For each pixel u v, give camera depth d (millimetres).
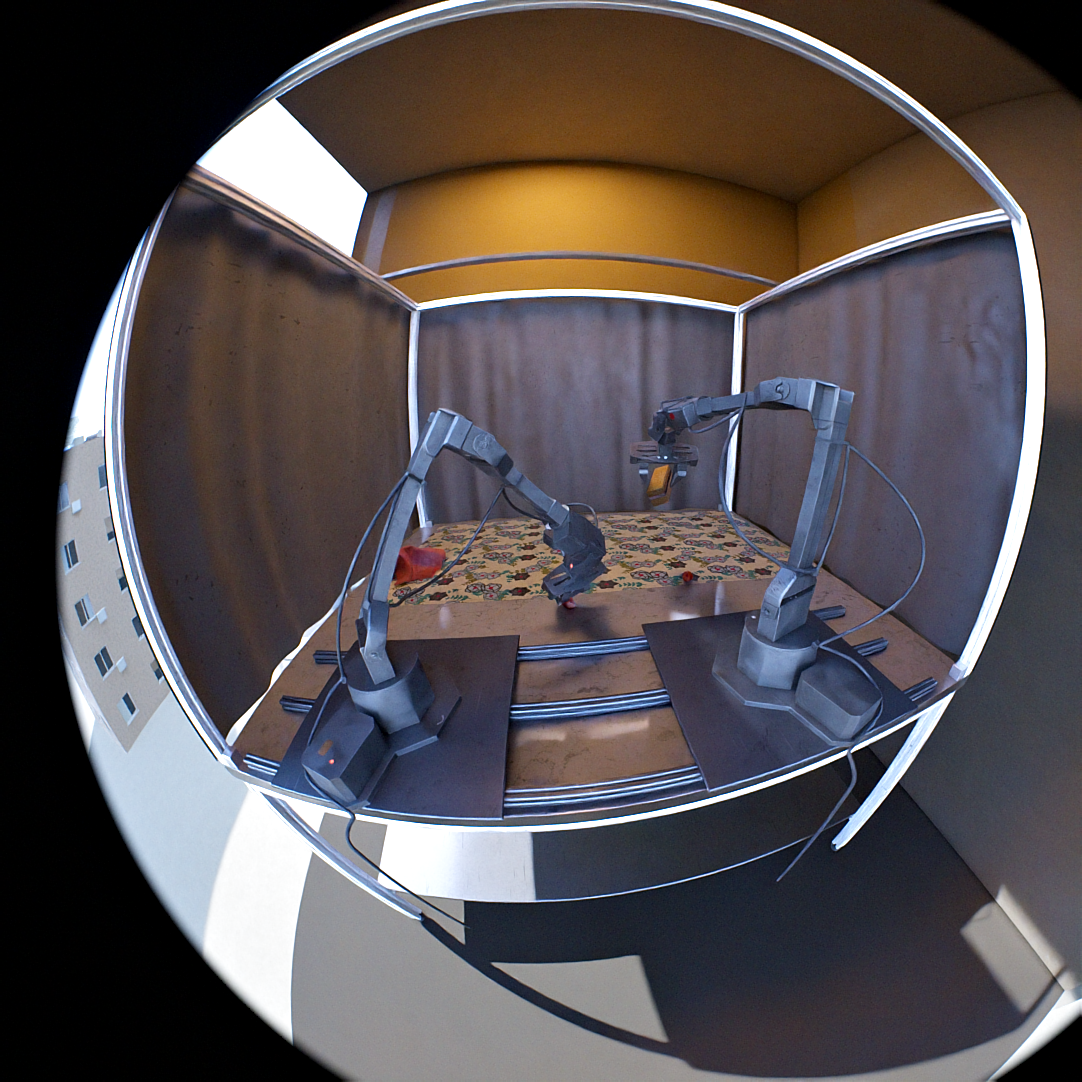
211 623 233
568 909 668
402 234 852
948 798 805
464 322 1081
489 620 709
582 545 582
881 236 857
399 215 793
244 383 275
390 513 336
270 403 377
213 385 193
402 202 761
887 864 744
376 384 842
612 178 1021
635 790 368
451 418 369
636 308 1260
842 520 971
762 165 947
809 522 447
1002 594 472
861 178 786
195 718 134
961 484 569
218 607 254
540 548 1120
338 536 717
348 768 244
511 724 455
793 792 890
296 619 513
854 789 1076
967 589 578
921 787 940
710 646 629
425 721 387
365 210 692
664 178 1070
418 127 390
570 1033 277
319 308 450
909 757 637
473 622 694
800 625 547
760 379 1317
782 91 433
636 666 609
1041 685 564
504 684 498
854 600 859
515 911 624
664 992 437
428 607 729
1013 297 331
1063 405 457
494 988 360
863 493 887
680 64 353
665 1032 310
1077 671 455
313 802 238
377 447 912
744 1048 243
